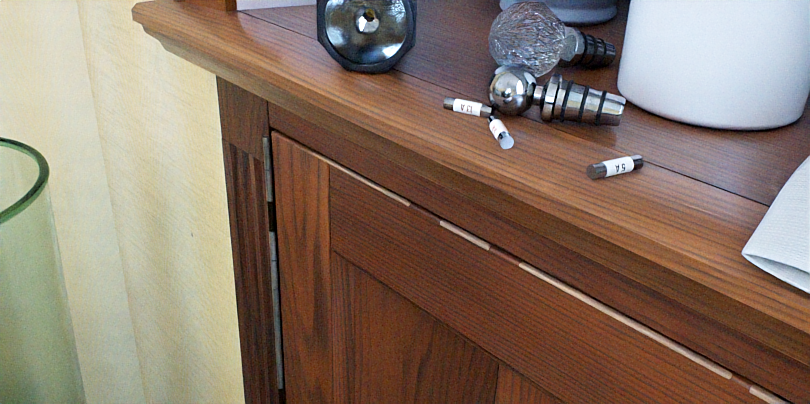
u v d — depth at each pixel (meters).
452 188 0.360
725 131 0.347
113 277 0.897
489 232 0.365
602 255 0.302
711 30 0.326
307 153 0.466
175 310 0.797
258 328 0.607
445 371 0.448
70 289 0.907
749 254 0.234
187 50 0.495
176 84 0.626
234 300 0.674
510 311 0.371
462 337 0.410
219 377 0.760
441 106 0.362
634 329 0.317
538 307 0.355
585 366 0.344
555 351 0.356
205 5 0.520
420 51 0.447
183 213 0.701
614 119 0.334
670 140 0.334
